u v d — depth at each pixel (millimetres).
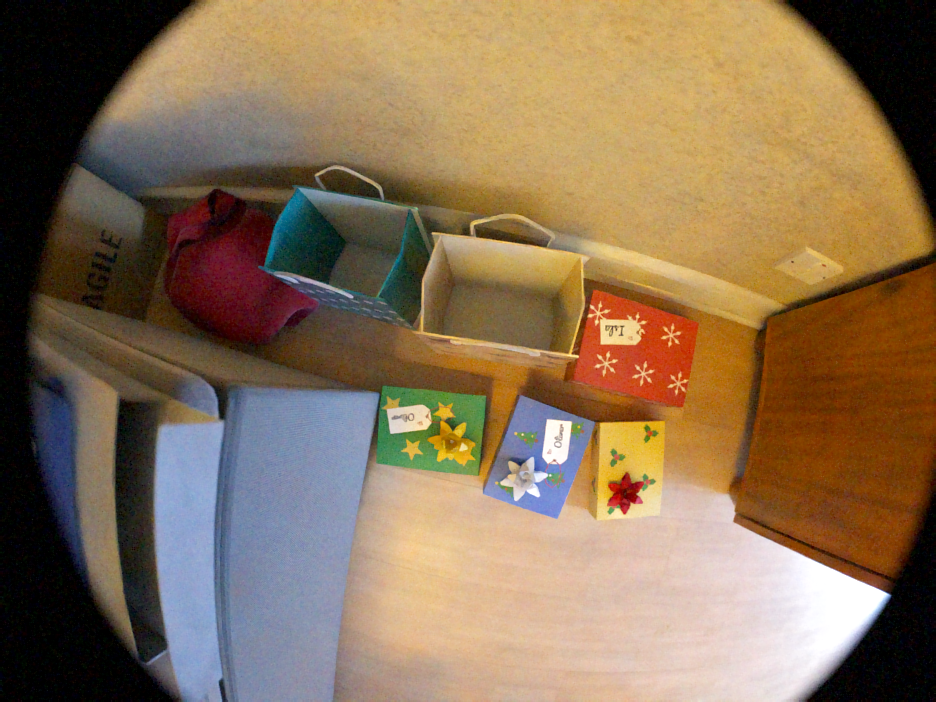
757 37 175
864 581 281
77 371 151
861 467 364
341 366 758
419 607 719
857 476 367
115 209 555
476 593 723
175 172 594
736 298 670
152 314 766
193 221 621
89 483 146
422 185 589
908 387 300
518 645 712
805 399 532
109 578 141
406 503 738
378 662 705
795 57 172
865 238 338
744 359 762
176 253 640
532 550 731
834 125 214
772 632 704
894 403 324
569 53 269
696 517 735
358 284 767
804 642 696
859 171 245
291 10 230
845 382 437
